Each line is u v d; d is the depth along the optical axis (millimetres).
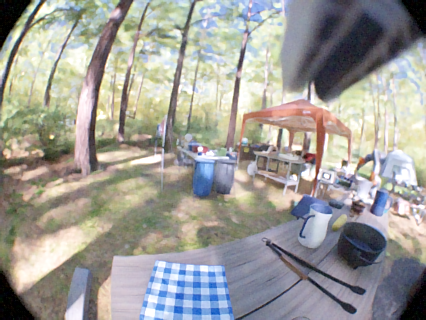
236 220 2026
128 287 227
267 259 400
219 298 251
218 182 2746
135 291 223
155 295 229
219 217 2069
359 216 627
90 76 2402
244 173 5094
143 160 5297
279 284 290
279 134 9403
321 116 2556
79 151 2675
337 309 143
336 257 349
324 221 417
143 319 153
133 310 167
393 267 453
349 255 278
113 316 128
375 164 1387
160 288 254
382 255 245
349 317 95
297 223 630
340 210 746
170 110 7283
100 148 6695
